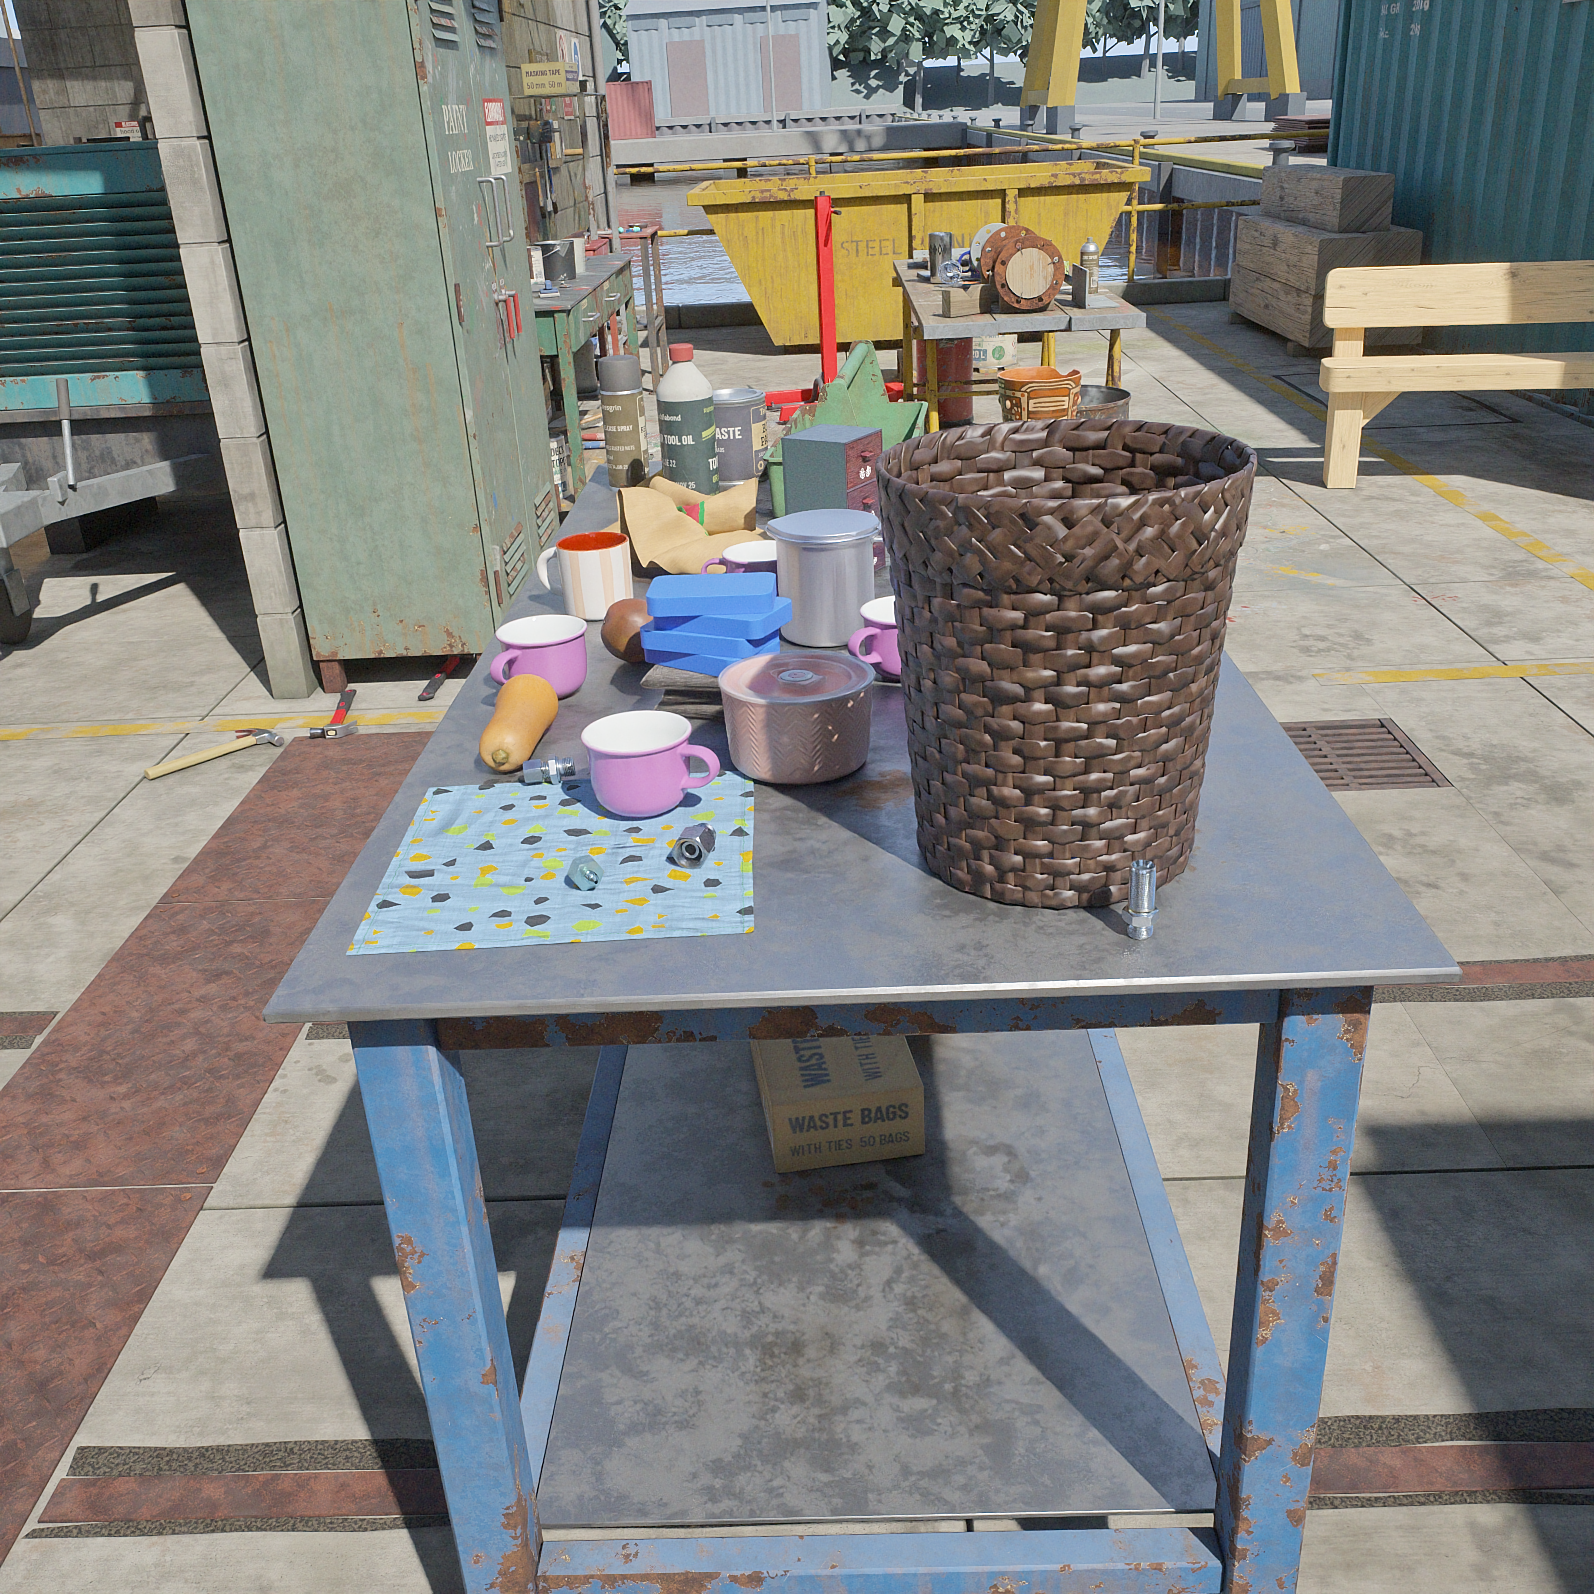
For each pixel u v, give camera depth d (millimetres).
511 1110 2337
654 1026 1070
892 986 999
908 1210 1711
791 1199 1739
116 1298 1997
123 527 5977
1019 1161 1779
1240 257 9295
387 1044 1069
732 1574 1308
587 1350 1543
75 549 5667
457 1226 1137
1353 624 4196
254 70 3460
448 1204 1128
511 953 1064
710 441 2129
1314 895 1080
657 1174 1792
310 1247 2074
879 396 2432
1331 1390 1757
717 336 10202
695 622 1422
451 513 3887
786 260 8986
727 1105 1910
